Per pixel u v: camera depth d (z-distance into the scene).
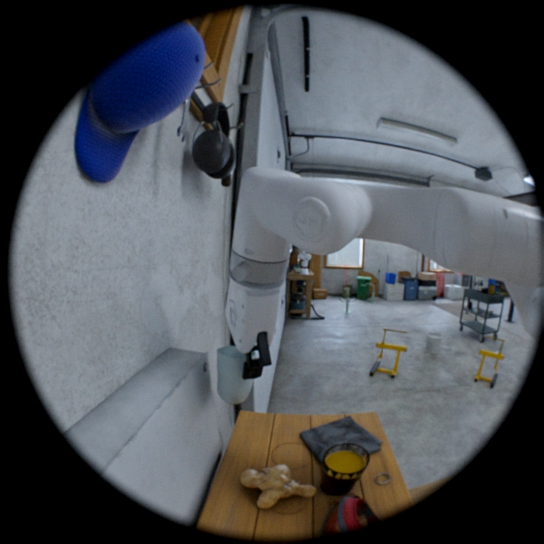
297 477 0.368
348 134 3.018
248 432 0.524
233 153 0.500
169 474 0.217
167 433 0.244
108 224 0.259
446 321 4.193
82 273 0.214
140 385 0.283
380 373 2.458
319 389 2.219
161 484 0.190
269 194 0.241
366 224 0.277
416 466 0.993
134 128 0.229
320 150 3.769
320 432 0.512
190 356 0.407
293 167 4.523
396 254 6.939
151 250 0.377
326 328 4.170
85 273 0.220
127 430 0.184
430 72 1.216
